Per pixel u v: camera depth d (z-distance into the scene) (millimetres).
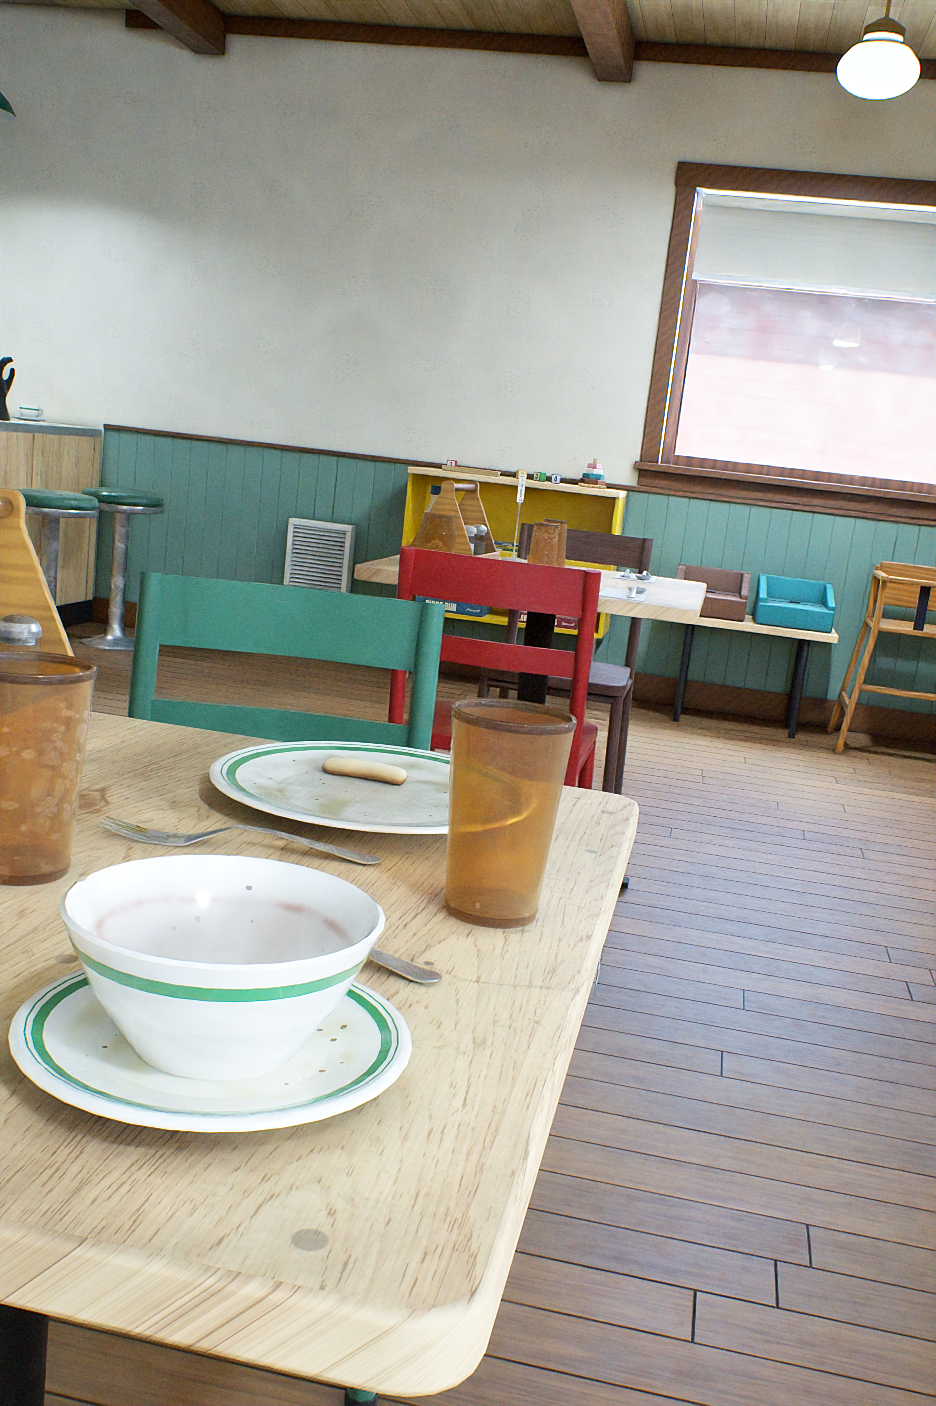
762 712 5911
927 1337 1685
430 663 1709
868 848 3967
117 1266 456
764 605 5480
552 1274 1725
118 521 5784
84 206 6110
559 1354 1573
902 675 5780
